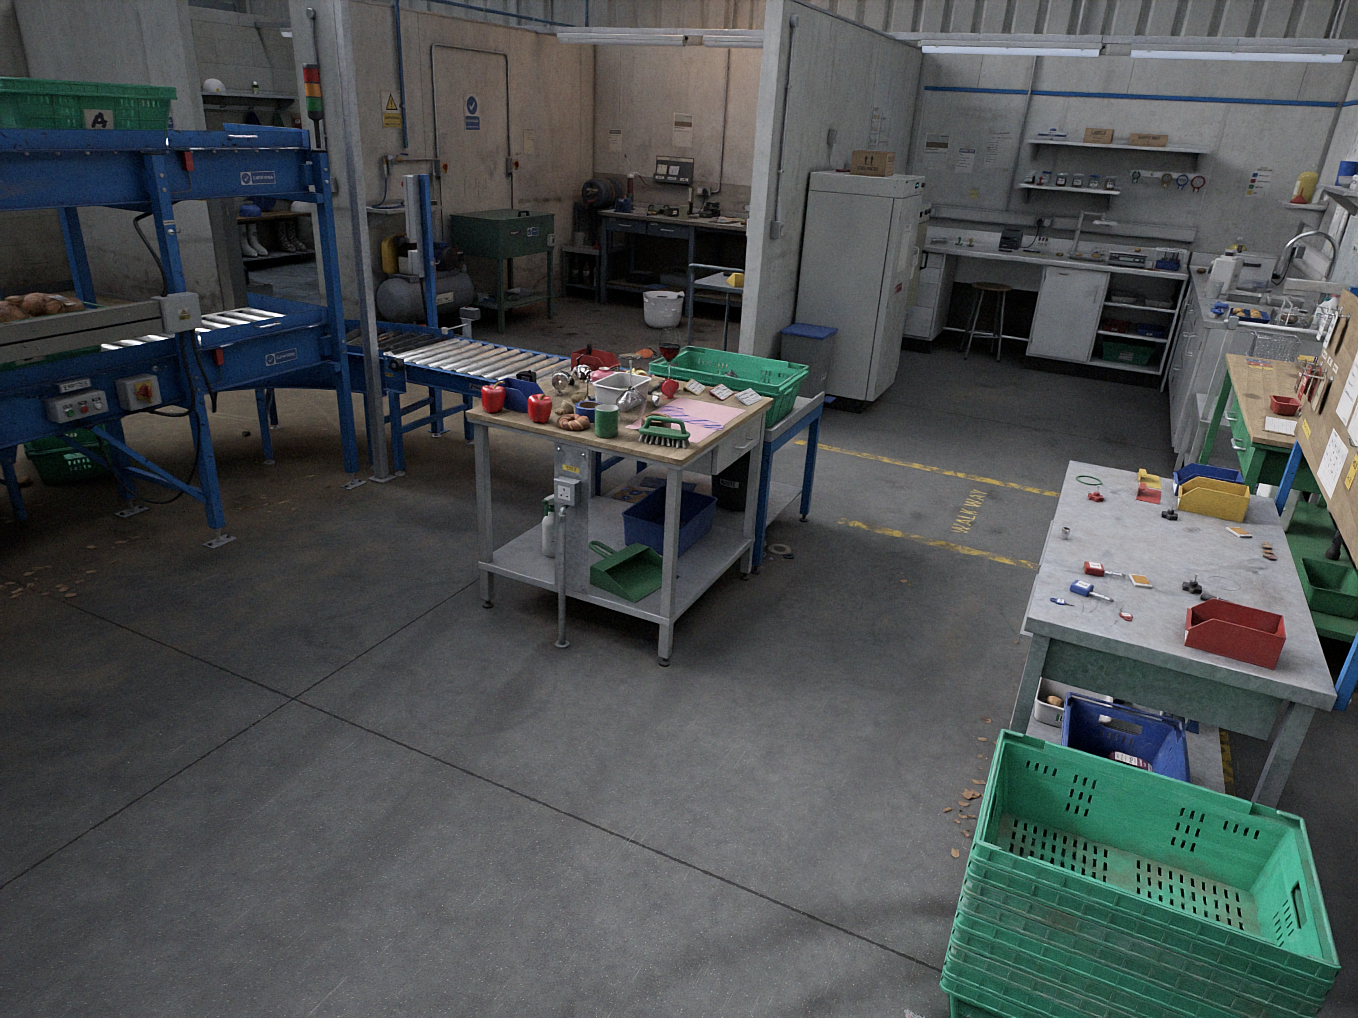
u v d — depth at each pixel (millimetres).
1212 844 1889
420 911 2169
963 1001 1880
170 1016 1891
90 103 3119
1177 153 7020
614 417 2962
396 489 4496
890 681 3171
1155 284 7367
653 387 3509
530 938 2115
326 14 6076
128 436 4974
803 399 4175
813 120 5566
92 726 2727
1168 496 2765
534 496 4506
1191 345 5638
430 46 6911
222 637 3205
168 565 3664
